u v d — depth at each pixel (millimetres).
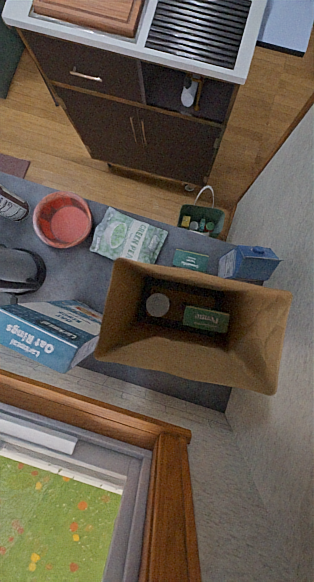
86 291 638
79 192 1591
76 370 599
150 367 280
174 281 588
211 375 302
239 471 419
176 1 710
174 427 459
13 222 649
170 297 638
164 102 899
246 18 694
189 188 1536
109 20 671
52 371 555
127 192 1593
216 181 1601
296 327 425
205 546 272
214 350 456
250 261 424
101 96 915
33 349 339
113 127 1085
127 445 440
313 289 411
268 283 613
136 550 273
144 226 612
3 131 1614
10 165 1594
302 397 353
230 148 1615
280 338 285
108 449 430
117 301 343
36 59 823
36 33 727
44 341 340
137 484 376
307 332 390
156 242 613
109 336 342
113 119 1030
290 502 312
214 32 686
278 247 622
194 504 323
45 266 639
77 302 606
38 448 386
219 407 622
